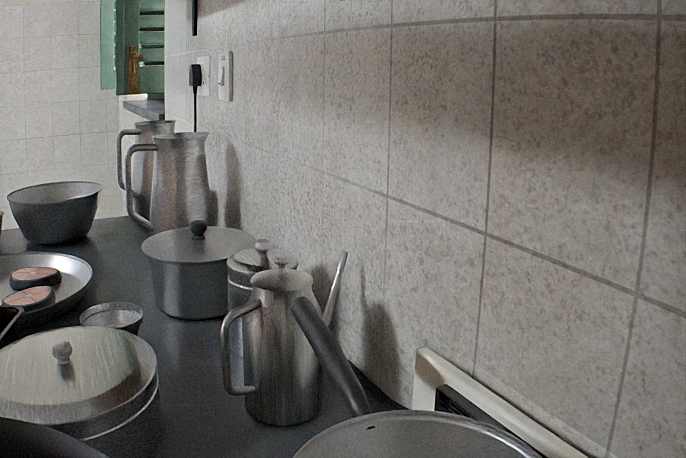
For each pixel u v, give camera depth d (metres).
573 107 0.359
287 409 0.547
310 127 0.731
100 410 0.437
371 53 0.585
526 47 0.392
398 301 0.578
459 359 0.494
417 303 0.548
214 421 0.554
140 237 1.163
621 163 0.328
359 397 0.358
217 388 0.615
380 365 0.620
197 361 0.672
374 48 0.578
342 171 0.663
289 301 0.538
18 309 0.637
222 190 1.117
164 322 0.772
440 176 0.500
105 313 0.707
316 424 0.557
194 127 1.213
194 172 0.970
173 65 1.502
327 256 0.717
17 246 1.073
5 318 0.641
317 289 0.752
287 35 0.775
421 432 0.347
